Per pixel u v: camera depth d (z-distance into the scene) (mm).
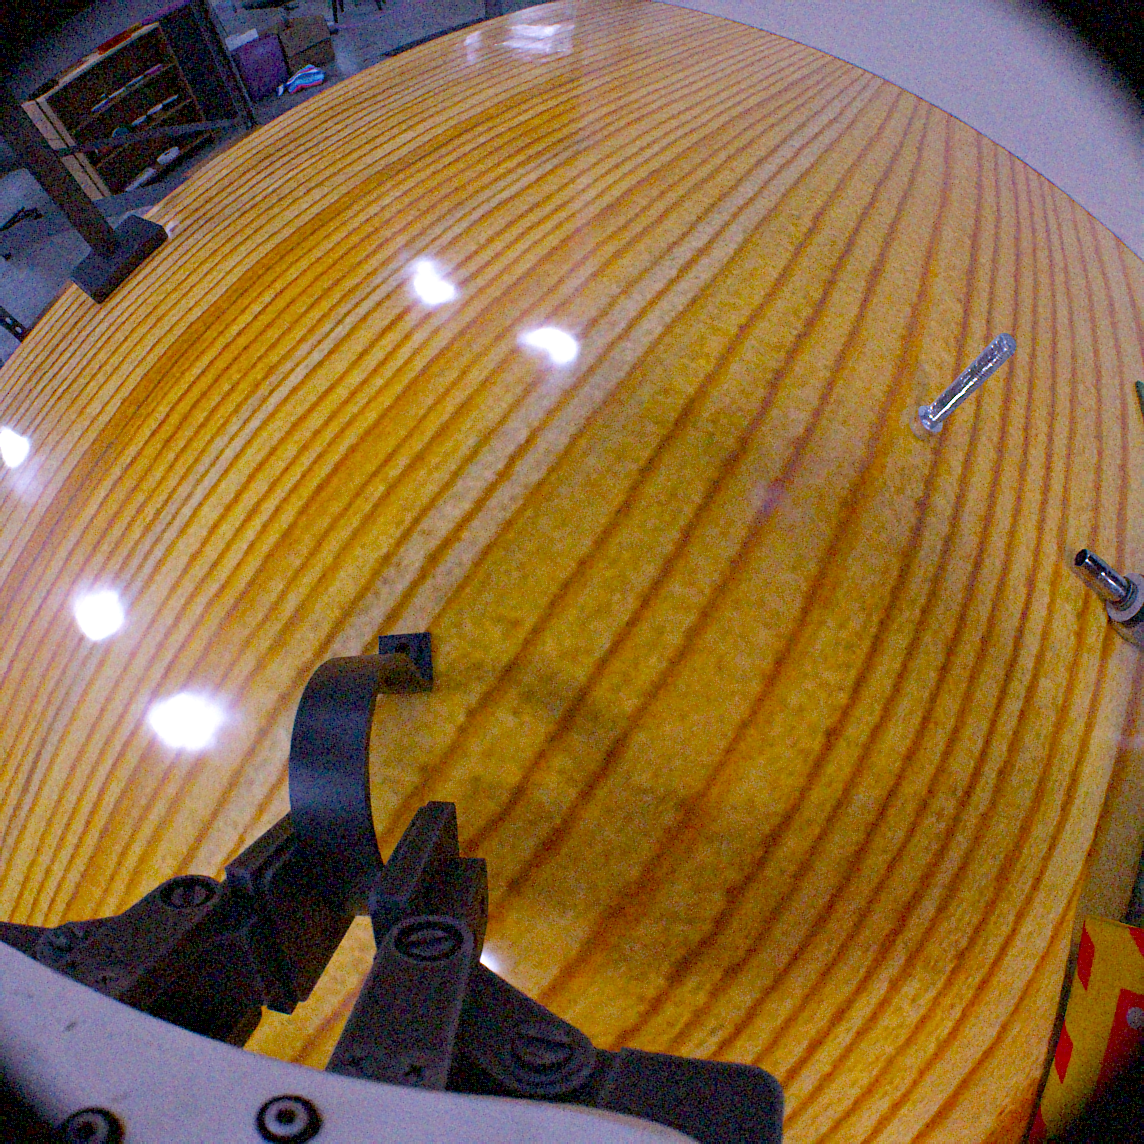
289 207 208
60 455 167
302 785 79
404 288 183
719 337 174
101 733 133
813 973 113
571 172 207
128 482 161
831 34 284
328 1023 109
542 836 128
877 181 219
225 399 170
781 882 123
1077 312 198
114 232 190
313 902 76
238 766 132
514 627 145
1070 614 143
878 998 108
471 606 146
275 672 141
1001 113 245
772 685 139
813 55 299
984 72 223
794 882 122
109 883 117
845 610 145
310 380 170
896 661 140
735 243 191
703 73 260
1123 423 173
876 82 288
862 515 154
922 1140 85
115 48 879
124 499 159
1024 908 112
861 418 165
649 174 208
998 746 130
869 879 121
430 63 269
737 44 293
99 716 135
